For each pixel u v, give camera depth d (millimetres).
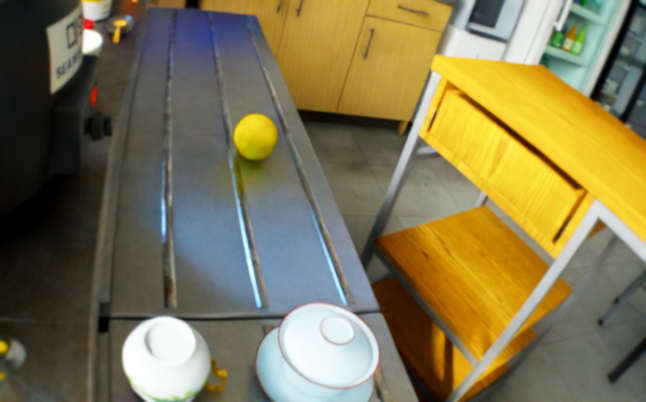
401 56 2489
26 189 439
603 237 2584
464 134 976
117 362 423
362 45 2391
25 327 361
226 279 550
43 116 411
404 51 2473
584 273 2231
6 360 257
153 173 665
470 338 1067
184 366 367
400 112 2729
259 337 498
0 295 375
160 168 678
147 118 774
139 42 1024
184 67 961
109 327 453
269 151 732
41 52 371
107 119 482
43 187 506
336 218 692
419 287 1170
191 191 657
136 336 377
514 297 1221
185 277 535
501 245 1396
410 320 1370
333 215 696
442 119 1018
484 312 1148
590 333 1874
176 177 672
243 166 734
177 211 618
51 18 374
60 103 432
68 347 363
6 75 339
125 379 411
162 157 700
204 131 784
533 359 1684
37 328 365
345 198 2209
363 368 420
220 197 663
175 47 1036
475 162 965
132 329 459
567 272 2199
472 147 965
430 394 1198
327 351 416
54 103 423
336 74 2467
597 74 2675
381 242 1268
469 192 2545
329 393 419
